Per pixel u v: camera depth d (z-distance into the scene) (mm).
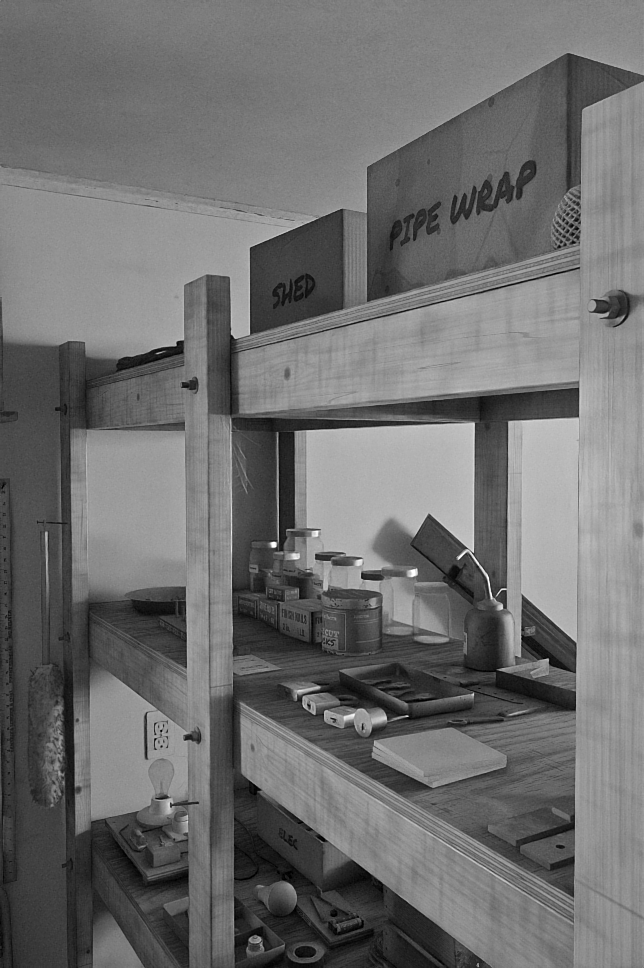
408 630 1690
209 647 1214
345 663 1427
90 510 2014
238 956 1474
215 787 1225
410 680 1312
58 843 2001
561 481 2799
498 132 995
